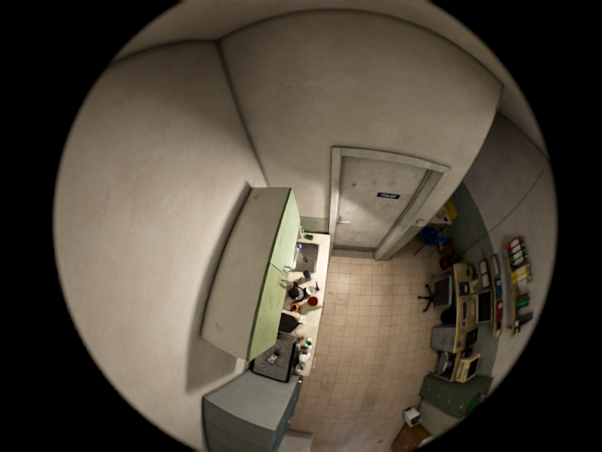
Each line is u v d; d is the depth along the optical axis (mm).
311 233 1909
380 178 1167
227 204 778
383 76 404
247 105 662
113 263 148
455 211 1829
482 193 1184
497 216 841
